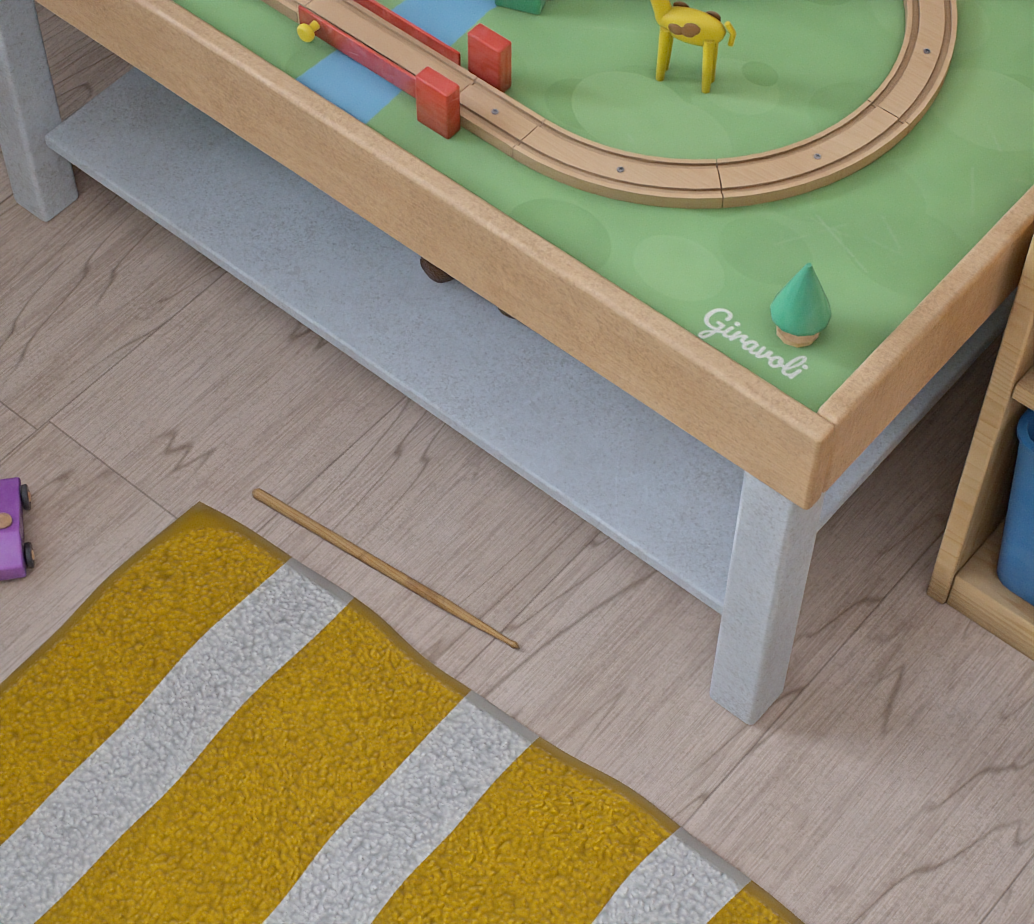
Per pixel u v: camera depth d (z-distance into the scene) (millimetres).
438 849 1904
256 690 1993
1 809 1925
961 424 2168
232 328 2237
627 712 1987
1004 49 1815
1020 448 1840
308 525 2090
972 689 2000
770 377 1624
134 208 2328
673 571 1936
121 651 2013
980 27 1829
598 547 2087
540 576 2069
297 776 1945
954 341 1699
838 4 1845
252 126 1826
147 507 2114
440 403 2039
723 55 1811
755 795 1940
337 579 2067
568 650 2024
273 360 2214
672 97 1785
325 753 1957
